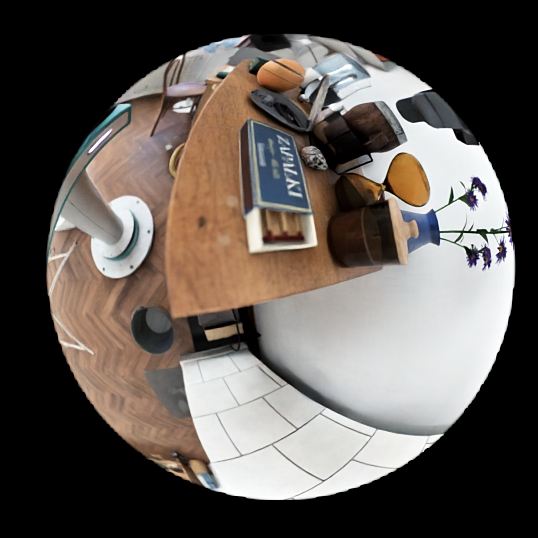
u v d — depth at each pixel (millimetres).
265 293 122
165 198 723
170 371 643
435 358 185
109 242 375
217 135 96
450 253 186
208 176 95
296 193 121
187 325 793
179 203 82
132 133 361
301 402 414
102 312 388
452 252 181
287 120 143
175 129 653
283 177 113
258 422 311
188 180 85
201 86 342
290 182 118
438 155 135
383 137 146
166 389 574
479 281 98
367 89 181
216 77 182
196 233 91
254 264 118
